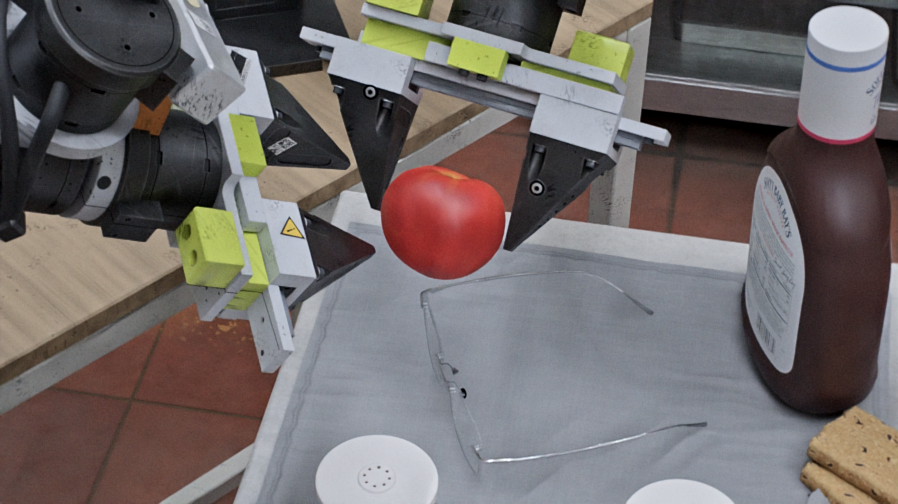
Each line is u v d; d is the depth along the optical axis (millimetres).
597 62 1030
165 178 896
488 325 1179
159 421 2322
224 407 2341
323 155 998
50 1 793
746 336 1152
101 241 1237
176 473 2261
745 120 2631
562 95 1007
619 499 1078
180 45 825
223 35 1390
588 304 1195
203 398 2352
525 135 2747
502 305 1192
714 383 1147
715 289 1208
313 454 1097
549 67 1017
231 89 844
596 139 1002
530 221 1024
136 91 822
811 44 1003
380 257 1222
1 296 1197
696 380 1148
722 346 1170
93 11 803
